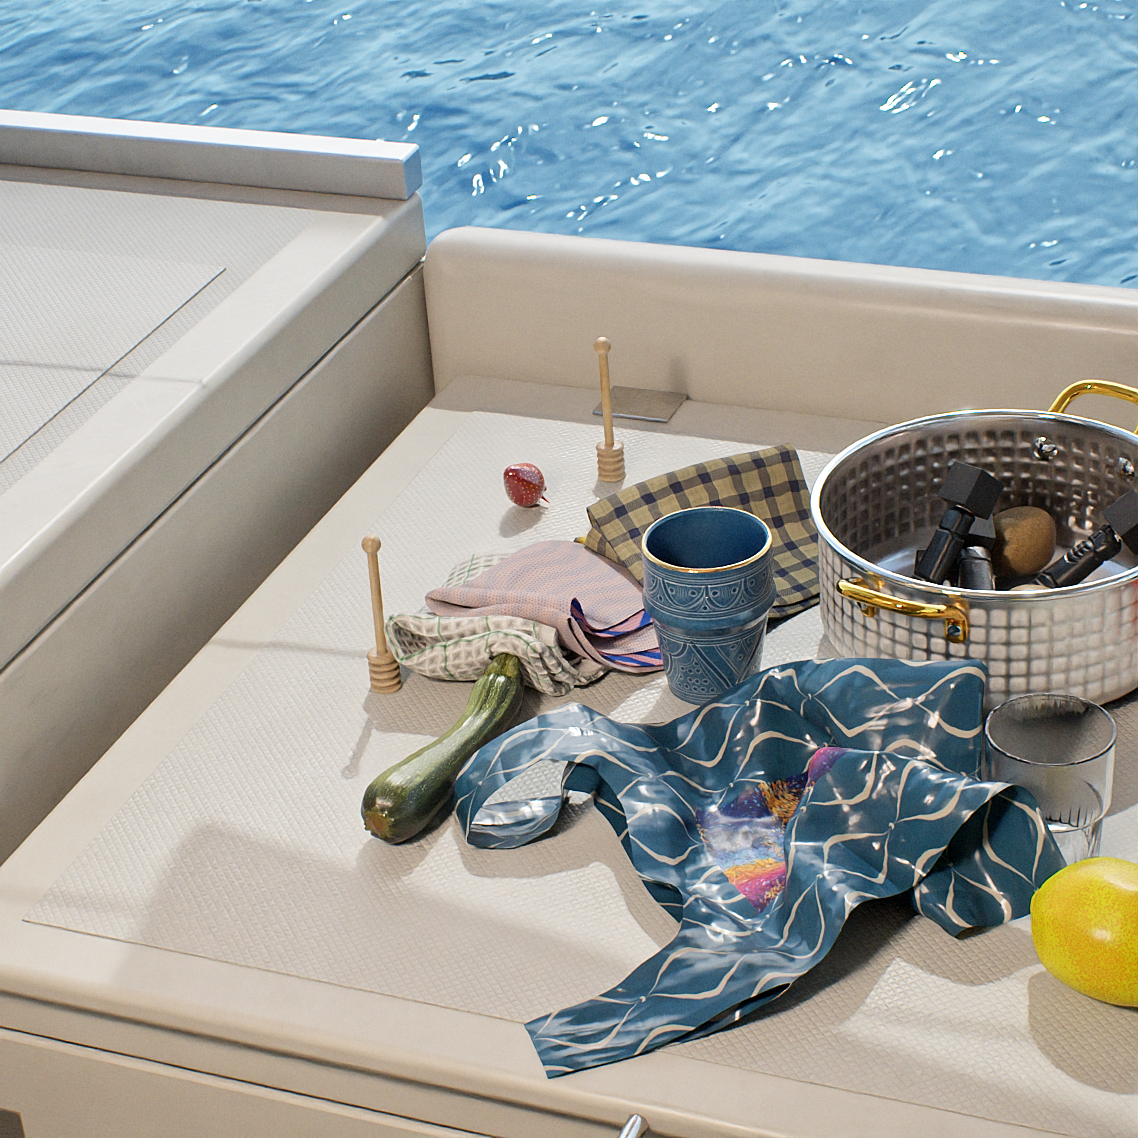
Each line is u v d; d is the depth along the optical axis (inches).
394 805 61.38
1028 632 62.84
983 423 70.14
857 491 69.49
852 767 58.91
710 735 63.76
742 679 66.03
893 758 58.63
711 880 60.07
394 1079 57.13
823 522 65.65
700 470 72.02
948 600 62.86
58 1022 60.29
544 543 71.10
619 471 76.54
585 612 68.38
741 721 63.09
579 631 65.79
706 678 65.73
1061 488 70.56
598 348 74.68
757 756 62.69
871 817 58.62
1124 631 63.53
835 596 65.79
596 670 67.34
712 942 57.24
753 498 72.12
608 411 75.78
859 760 58.87
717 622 64.52
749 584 64.40
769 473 72.50
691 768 63.57
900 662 60.37
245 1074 58.81
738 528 66.41
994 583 70.23
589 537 71.74
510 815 62.89
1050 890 55.43
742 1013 55.66
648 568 64.89
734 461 72.36
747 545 66.46
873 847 58.59
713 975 56.19
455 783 62.95
